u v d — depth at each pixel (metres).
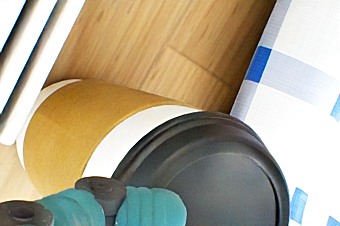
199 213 0.303
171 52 0.408
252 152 0.304
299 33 0.404
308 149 0.412
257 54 0.406
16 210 0.239
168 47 0.406
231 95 0.430
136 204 0.258
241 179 0.307
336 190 0.456
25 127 0.369
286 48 0.404
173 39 0.406
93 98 0.342
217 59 0.421
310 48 0.405
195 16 0.409
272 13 0.410
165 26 0.403
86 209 0.250
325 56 0.407
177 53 0.409
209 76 0.421
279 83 0.403
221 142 0.297
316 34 0.406
